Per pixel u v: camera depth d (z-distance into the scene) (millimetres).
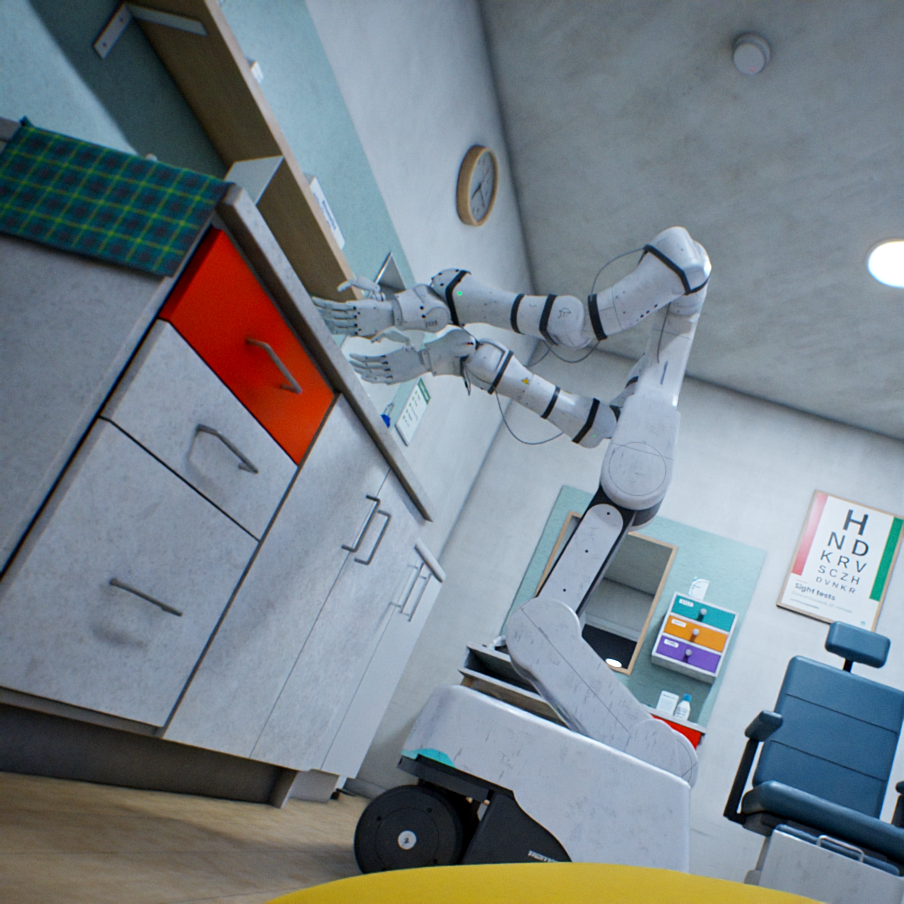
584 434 1989
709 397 4039
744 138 2666
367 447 1717
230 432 1278
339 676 1970
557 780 1427
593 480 3947
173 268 1062
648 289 1680
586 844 1401
